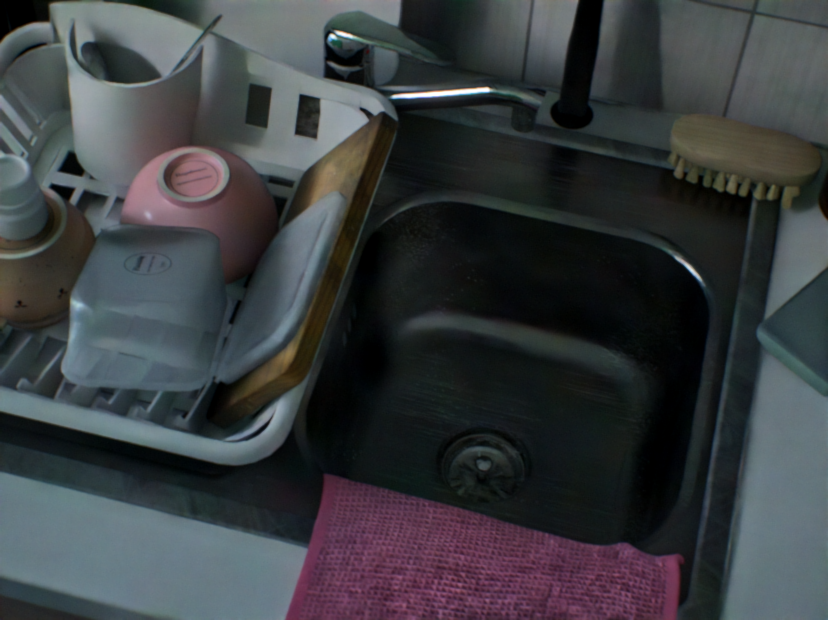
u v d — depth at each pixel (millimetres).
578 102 1445
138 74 1384
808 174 1383
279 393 1147
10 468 1212
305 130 1449
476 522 1200
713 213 1406
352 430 1418
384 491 1212
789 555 1196
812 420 1273
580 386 1477
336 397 1360
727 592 1175
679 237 1387
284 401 1150
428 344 1498
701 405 1280
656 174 1433
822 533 1209
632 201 1411
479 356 1493
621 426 1451
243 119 1381
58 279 1218
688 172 1420
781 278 1363
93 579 1161
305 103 1470
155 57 1375
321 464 1340
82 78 1322
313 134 1446
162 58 1374
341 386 1371
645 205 1409
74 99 1352
